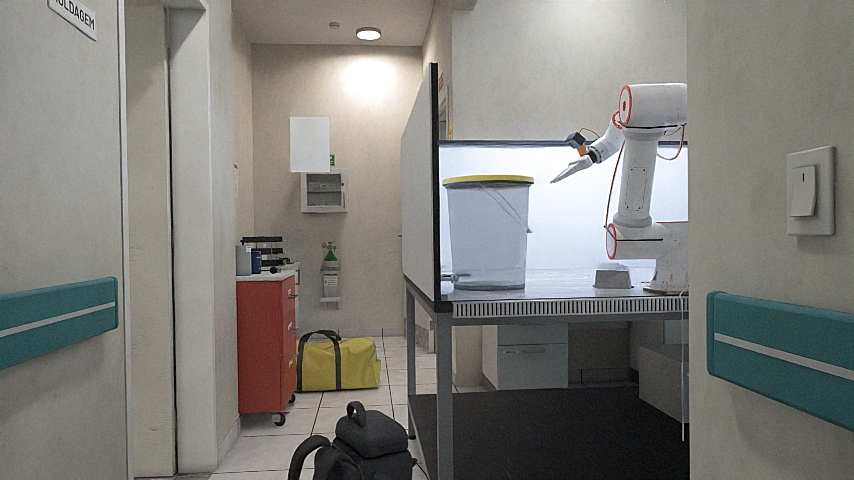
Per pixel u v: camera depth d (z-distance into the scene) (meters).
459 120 3.813
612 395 2.783
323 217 5.715
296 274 5.538
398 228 5.786
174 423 2.460
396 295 5.792
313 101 5.692
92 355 1.415
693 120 1.009
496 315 1.583
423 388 3.803
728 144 0.913
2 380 1.067
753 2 0.849
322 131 2.991
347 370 3.742
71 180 1.327
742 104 0.877
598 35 3.894
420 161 1.865
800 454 0.769
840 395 0.662
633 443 2.145
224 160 2.755
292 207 5.686
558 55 3.870
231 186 2.889
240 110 5.112
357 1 4.663
